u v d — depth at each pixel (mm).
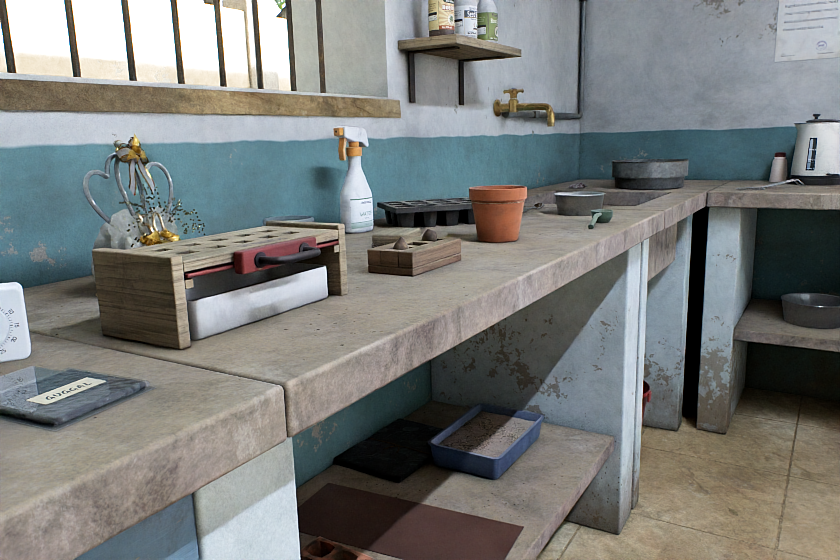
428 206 1518
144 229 974
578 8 2868
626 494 1855
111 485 433
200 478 495
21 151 977
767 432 2422
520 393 1897
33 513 391
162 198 1187
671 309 2373
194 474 490
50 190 1017
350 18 1754
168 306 664
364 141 1480
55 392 537
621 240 1412
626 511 1871
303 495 1522
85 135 1057
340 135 1417
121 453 447
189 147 1227
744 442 2349
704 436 2404
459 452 1582
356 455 1677
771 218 2684
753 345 2805
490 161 2275
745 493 2020
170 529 534
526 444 1695
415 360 742
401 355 716
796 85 2557
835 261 2599
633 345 1783
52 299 911
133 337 703
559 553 1755
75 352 671
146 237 922
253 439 539
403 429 1820
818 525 1846
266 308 776
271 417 554
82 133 1053
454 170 2069
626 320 1705
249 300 752
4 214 964
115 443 462
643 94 2843
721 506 1954
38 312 841
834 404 2649
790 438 2370
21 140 976
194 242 787
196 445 490
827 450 2274
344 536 1357
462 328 831
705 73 2708
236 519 600
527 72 2473
